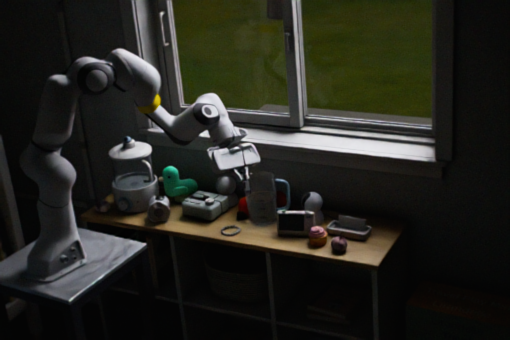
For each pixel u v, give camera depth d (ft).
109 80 8.620
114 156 10.214
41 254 8.988
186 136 9.436
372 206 9.881
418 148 9.557
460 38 8.624
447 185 9.344
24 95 11.656
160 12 10.449
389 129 9.932
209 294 10.436
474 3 8.421
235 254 10.707
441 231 9.606
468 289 9.591
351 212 10.043
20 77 11.555
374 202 9.847
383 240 9.307
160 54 10.770
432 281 9.923
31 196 12.333
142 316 9.875
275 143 10.046
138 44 10.401
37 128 8.742
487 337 9.057
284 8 9.753
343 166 9.794
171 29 10.586
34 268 9.004
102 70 8.559
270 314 9.924
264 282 10.027
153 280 10.641
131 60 8.846
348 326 9.574
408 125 9.843
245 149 9.644
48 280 8.917
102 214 10.486
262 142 10.109
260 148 10.210
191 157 10.787
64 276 9.021
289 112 10.278
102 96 11.041
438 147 9.154
